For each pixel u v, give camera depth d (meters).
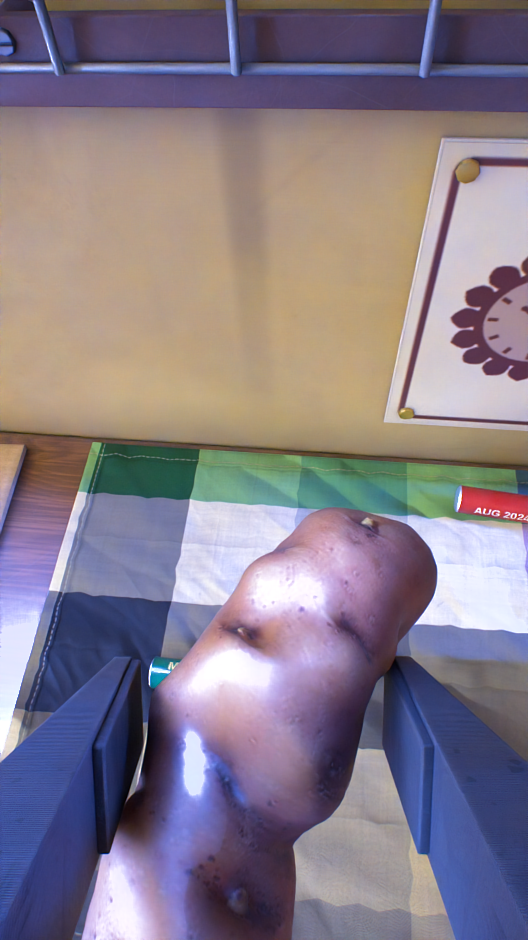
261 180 0.216
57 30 0.167
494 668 0.287
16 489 0.351
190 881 0.103
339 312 0.264
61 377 0.324
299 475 0.346
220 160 0.211
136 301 0.272
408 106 0.174
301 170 0.211
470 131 0.194
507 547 0.317
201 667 0.116
